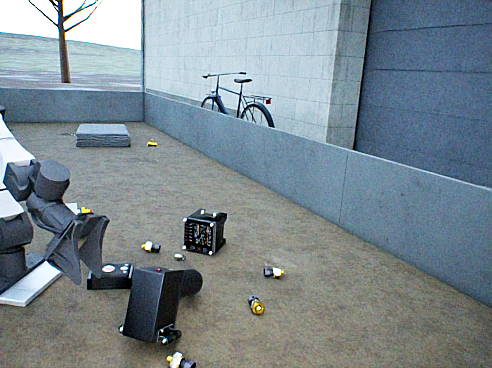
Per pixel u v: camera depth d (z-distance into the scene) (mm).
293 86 5002
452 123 3649
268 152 1914
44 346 788
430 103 3825
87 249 874
